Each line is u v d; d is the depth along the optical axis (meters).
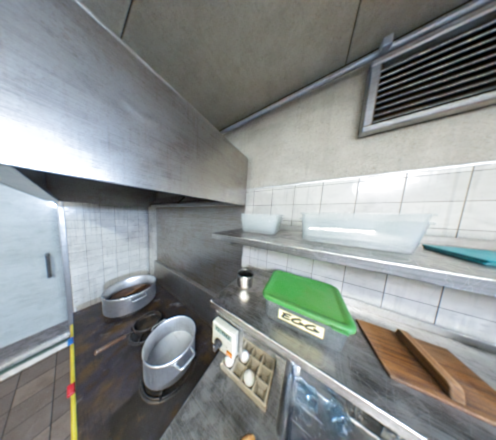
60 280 1.051
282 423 0.322
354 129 0.393
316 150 0.455
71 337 0.767
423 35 0.295
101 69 0.189
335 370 0.234
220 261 0.777
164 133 0.274
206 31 0.330
